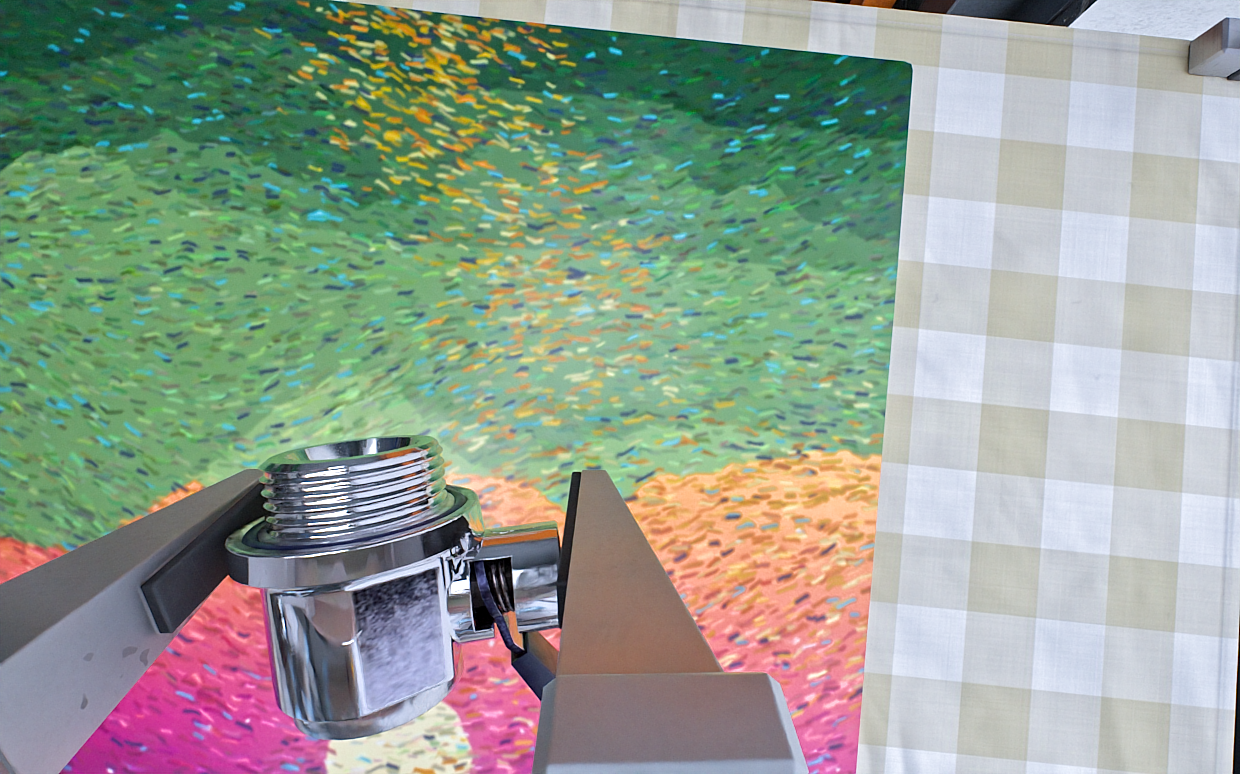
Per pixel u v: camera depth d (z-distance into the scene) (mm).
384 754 252
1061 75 271
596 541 83
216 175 265
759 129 268
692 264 264
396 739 252
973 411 262
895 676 256
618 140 267
